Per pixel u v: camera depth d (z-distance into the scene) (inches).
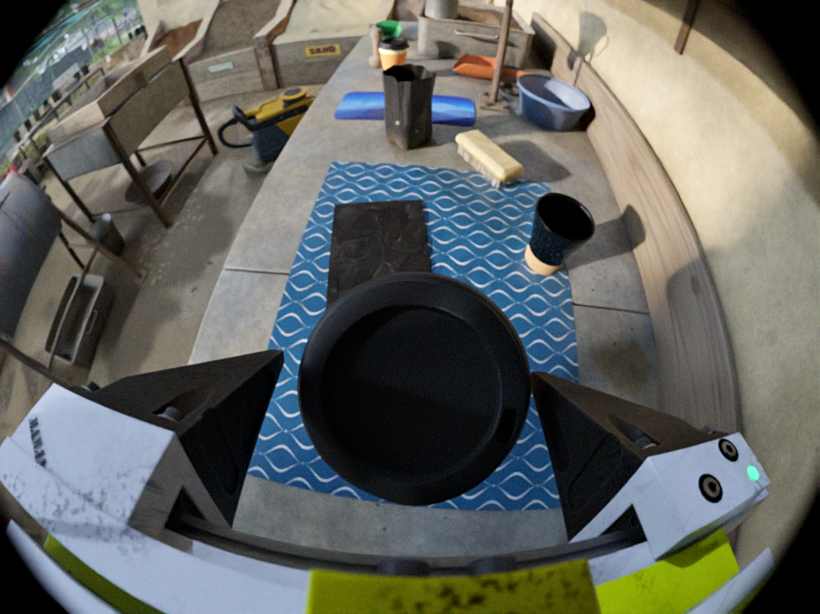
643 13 12.74
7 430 35.17
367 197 20.73
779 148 5.75
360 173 21.86
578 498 2.77
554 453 3.49
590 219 15.09
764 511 5.11
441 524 12.34
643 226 17.77
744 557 4.85
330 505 12.71
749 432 7.90
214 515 2.21
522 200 20.77
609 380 15.14
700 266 12.18
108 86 45.47
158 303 53.17
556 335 16.34
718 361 10.33
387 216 19.80
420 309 4.21
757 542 4.58
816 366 4.50
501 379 3.60
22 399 40.40
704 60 8.92
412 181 21.43
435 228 19.50
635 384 14.96
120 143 40.05
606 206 20.99
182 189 68.01
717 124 9.89
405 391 4.08
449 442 3.87
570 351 15.92
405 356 4.16
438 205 20.38
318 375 3.96
